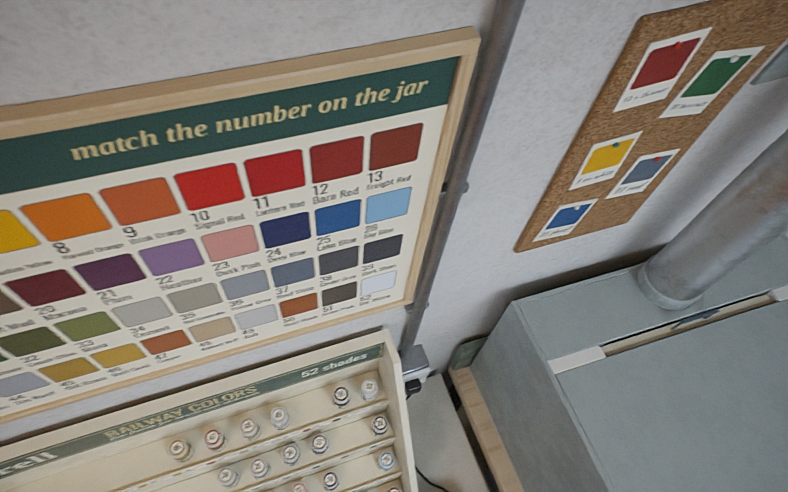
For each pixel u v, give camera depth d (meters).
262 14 0.394
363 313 0.890
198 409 0.952
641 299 1.039
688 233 0.913
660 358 0.981
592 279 1.054
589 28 0.519
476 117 0.538
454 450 1.325
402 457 1.139
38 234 0.492
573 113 0.631
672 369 0.972
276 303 0.765
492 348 1.171
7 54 0.361
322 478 1.129
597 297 1.035
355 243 0.694
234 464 1.112
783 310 1.046
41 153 0.419
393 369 0.978
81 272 0.559
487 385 1.264
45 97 0.394
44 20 0.350
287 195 0.562
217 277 0.654
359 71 0.444
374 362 1.107
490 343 1.175
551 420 0.991
